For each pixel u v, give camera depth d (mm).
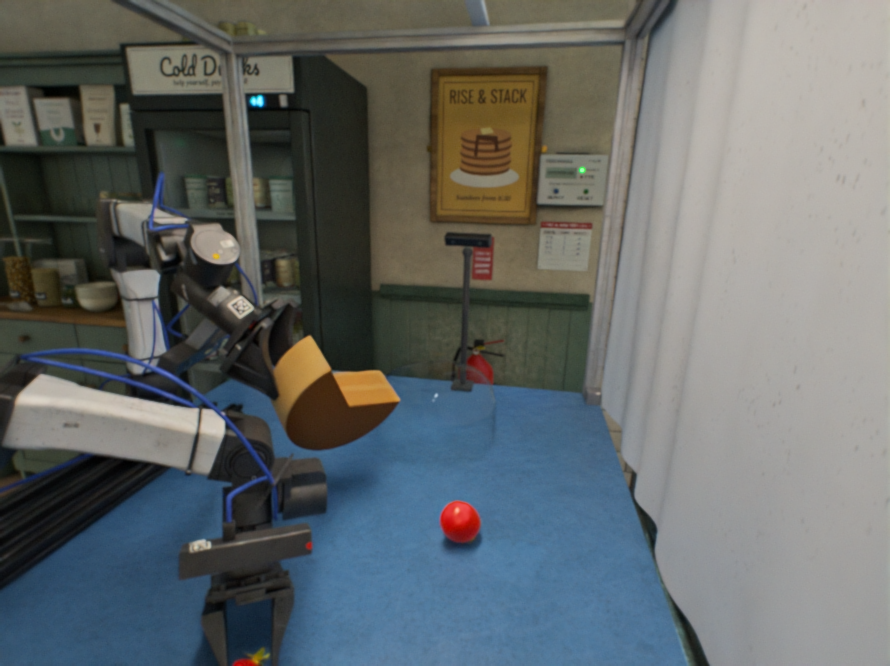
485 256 2019
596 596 621
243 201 1287
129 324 853
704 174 652
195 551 446
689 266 685
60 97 2131
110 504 763
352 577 642
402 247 2072
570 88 1791
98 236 798
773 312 438
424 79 1870
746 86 517
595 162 1788
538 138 1838
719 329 542
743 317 496
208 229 590
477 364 2007
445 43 1089
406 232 2051
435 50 1123
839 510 318
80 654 525
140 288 831
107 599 598
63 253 2356
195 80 1400
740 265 506
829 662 312
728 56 603
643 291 917
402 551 693
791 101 434
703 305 588
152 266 834
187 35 1064
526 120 1837
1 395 405
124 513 761
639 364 908
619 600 615
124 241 797
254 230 1333
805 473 363
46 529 678
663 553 658
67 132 1994
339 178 1663
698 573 569
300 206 1451
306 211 1452
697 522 571
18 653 525
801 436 376
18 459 2232
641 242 1002
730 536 497
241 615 580
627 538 732
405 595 615
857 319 319
